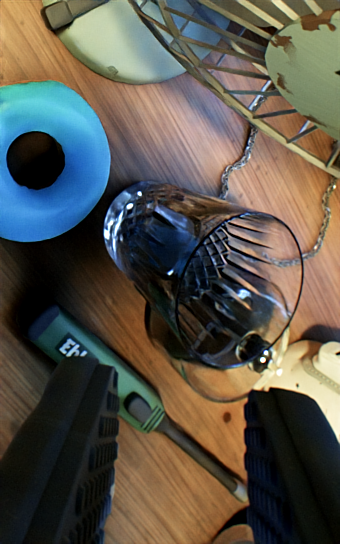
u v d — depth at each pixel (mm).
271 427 70
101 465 71
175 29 159
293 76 122
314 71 113
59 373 84
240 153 359
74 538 52
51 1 277
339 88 111
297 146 173
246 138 360
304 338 407
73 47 287
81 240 314
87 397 76
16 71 286
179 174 340
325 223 397
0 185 255
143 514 357
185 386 361
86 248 316
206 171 349
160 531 365
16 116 255
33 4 286
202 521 381
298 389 359
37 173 298
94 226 317
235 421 385
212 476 381
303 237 394
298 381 362
